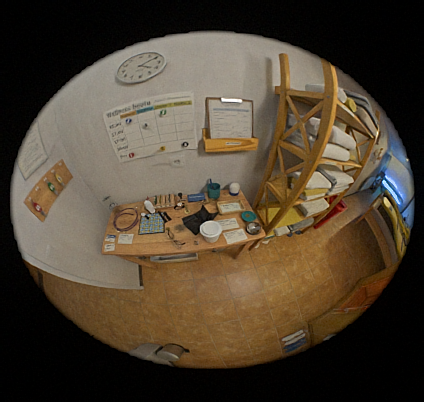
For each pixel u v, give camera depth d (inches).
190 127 19.84
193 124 19.43
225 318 26.29
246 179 34.61
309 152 14.13
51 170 9.64
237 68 9.61
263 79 11.68
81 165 18.44
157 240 23.75
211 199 31.89
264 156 28.88
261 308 28.41
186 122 18.80
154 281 38.22
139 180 27.63
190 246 22.98
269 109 18.19
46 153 6.87
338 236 47.48
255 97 15.79
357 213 57.44
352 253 36.14
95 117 11.59
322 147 11.41
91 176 21.98
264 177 29.63
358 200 68.47
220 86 13.48
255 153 27.79
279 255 46.15
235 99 15.77
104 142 17.06
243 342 14.29
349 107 5.00
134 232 24.90
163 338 14.98
